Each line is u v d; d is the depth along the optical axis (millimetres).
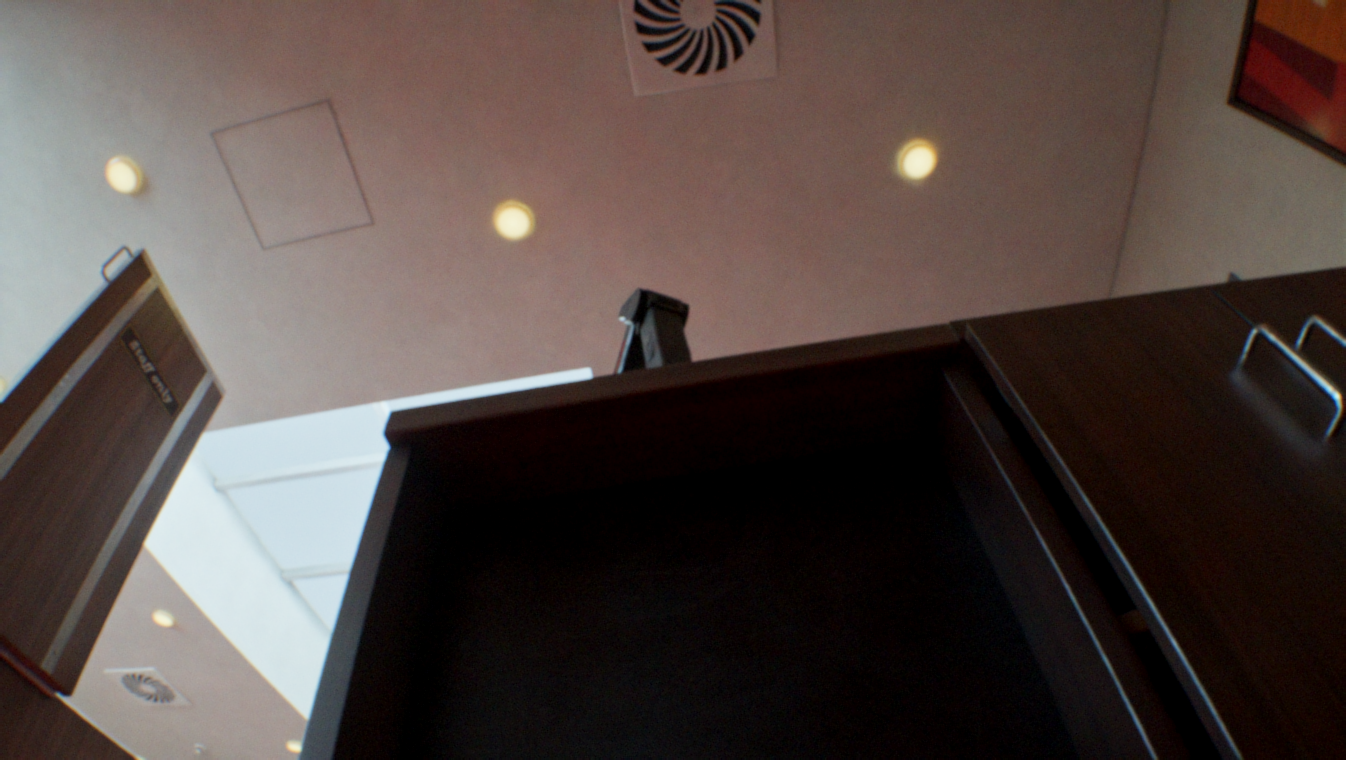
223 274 2715
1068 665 490
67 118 2222
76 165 2339
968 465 657
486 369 3131
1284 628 383
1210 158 2271
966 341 701
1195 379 572
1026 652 552
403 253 2746
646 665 600
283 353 2983
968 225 2856
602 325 3037
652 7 2244
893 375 708
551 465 749
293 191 2534
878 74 2444
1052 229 2888
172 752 5400
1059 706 509
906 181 2717
